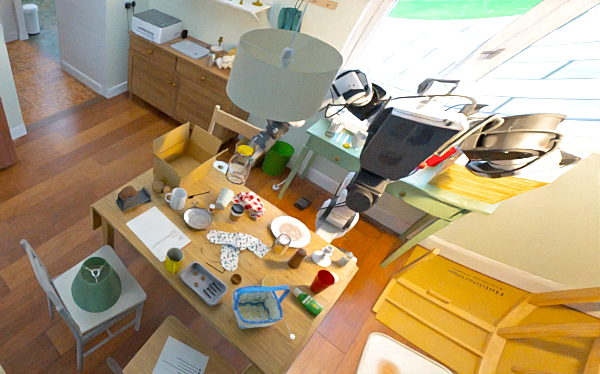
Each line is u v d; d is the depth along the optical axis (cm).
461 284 244.9
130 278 188.3
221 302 149.1
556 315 238.3
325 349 207.8
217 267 161.2
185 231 175.3
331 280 147.8
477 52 208.4
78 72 421.6
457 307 230.5
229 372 155.0
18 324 213.1
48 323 214.2
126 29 361.7
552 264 236.2
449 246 255.1
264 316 144.5
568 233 226.0
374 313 224.2
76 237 260.0
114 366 119.7
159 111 385.9
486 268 250.6
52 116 371.2
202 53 307.6
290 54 103.9
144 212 183.2
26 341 206.1
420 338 216.4
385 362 203.0
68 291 181.9
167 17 329.9
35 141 340.2
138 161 324.4
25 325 212.8
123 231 173.9
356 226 277.1
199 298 150.1
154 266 160.8
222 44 318.8
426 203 209.1
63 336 208.9
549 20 200.4
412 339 215.3
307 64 117.4
